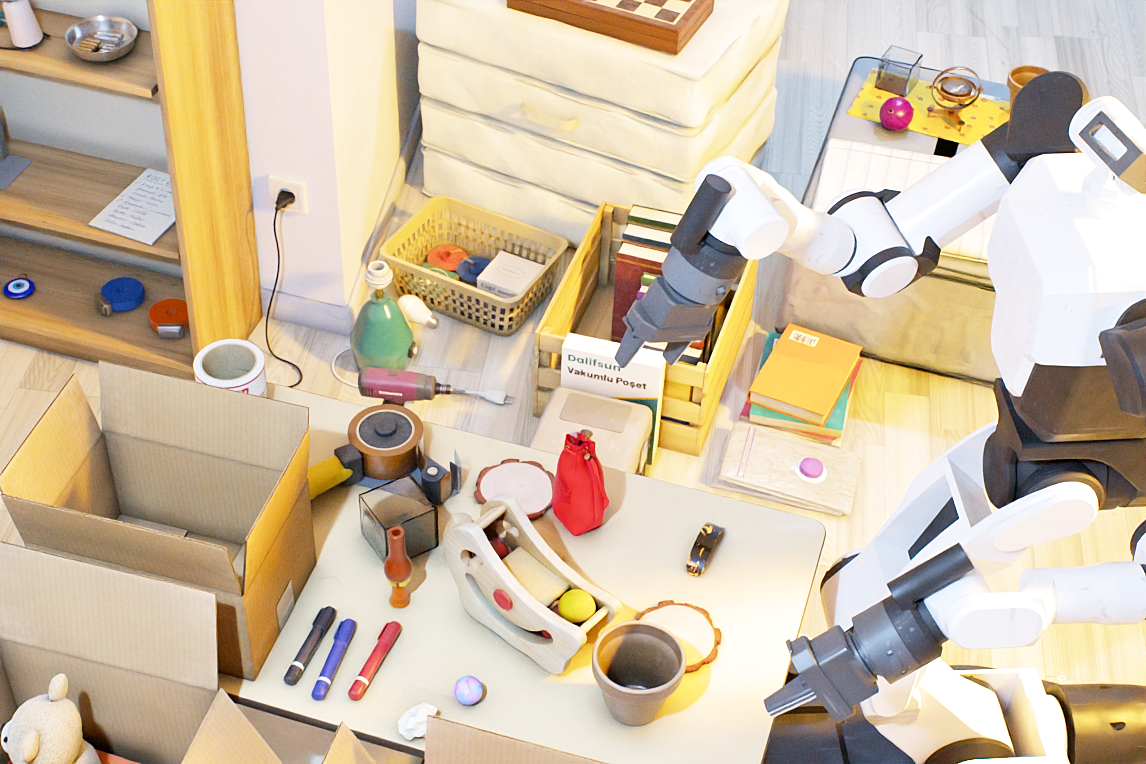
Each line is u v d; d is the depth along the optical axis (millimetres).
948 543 2231
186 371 3530
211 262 3423
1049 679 3089
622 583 2270
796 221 2051
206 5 3116
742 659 2182
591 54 3590
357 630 2198
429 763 1998
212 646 1984
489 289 3789
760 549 2321
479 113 3882
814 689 1946
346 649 2175
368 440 2381
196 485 2238
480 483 2389
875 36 4712
